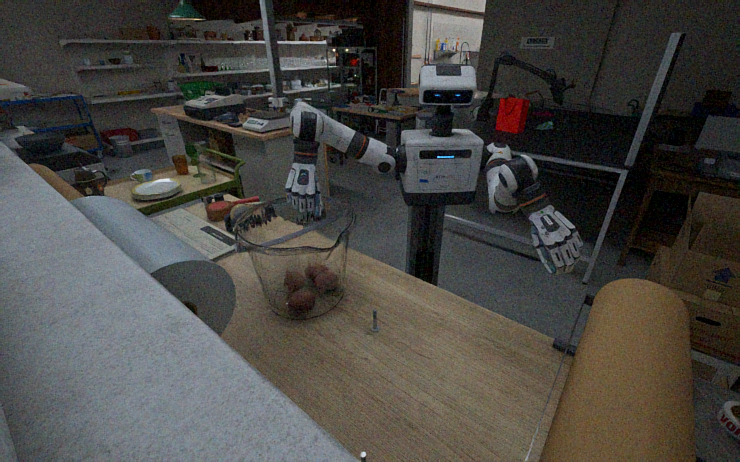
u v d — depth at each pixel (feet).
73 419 0.721
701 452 3.210
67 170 5.372
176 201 5.108
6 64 14.504
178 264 1.652
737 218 5.557
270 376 2.510
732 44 10.852
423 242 5.454
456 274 8.309
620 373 1.504
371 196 12.580
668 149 8.859
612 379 1.486
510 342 2.799
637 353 1.588
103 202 2.270
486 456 2.024
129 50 17.435
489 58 15.261
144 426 0.708
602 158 6.987
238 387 0.789
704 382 3.876
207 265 1.777
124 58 16.927
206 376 0.815
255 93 21.754
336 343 2.788
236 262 3.825
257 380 0.805
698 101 11.811
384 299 3.271
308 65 25.753
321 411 2.271
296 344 2.779
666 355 1.594
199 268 1.746
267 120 8.588
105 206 2.212
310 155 2.806
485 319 3.033
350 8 17.090
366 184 13.661
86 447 0.671
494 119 10.634
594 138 8.494
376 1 17.886
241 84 22.421
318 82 26.574
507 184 2.489
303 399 2.348
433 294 3.337
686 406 1.429
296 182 2.843
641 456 1.190
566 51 13.411
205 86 11.594
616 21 12.356
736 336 4.864
